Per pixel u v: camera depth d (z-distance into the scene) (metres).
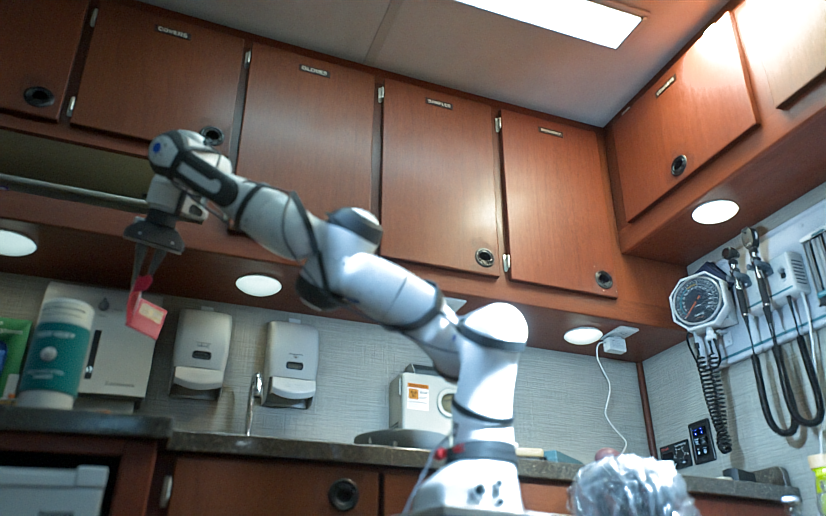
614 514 1.376
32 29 1.935
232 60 2.131
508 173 2.345
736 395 2.196
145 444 1.351
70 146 1.914
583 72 2.388
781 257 2.033
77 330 1.435
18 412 1.272
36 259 1.903
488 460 1.251
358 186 2.103
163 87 2.005
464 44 2.271
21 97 1.841
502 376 1.317
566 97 2.495
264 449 1.482
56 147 1.919
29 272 1.969
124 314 1.920
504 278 2.180
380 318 1.359
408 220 2.117
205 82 2.063
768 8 1.958
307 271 1.382
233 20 2.186
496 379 1.313
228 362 2.080
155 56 2.038
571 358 2.534
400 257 2.050
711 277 2.208
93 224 1.787
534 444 2.332
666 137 2.253
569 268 2.265
